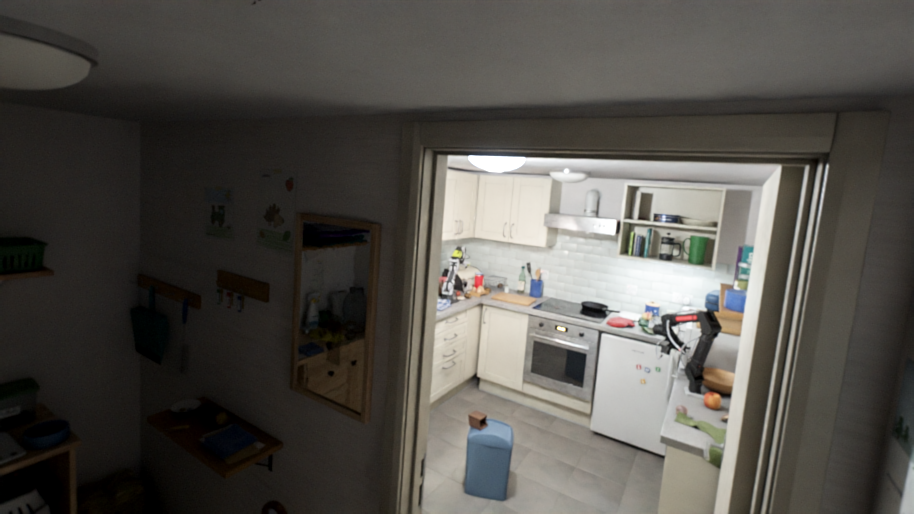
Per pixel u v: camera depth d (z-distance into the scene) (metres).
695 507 1.797
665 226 3.664
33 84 0.727
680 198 3.594
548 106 0.978
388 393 1.277
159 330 1.923
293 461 1.558
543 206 3.914
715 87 0.724
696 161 0.882
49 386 1.881
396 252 1.234
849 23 0.450
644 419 3.266
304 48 0.681
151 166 2.013
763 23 0.466
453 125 1.113
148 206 2.047
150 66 0.883
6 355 1.753
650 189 3.712
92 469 2.056
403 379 1.249
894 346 0.707
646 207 3.735
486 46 0.607
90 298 1.969
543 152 1.040
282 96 1.103
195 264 1.849
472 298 3.953
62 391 1.922
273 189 1.540
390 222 1.263
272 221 1.552
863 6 0.412
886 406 0.716
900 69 0.573
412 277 1.217
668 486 1.848
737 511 0.944
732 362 2.456
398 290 1.237
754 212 3.348
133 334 2.135
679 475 1.823
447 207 3.860
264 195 1.569
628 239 3.826
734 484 0.945
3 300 1.726
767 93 0.736
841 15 0.434
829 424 0.743
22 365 1.798
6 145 1.681
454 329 3.693
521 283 4.281
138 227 2.098
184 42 0.698
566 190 4.120
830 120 0.723
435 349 3.468
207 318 1.819
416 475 1.327
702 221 3.289
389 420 1.280
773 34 0.492
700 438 1.847
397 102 1.067
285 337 1.548
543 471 2.984
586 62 0.644
